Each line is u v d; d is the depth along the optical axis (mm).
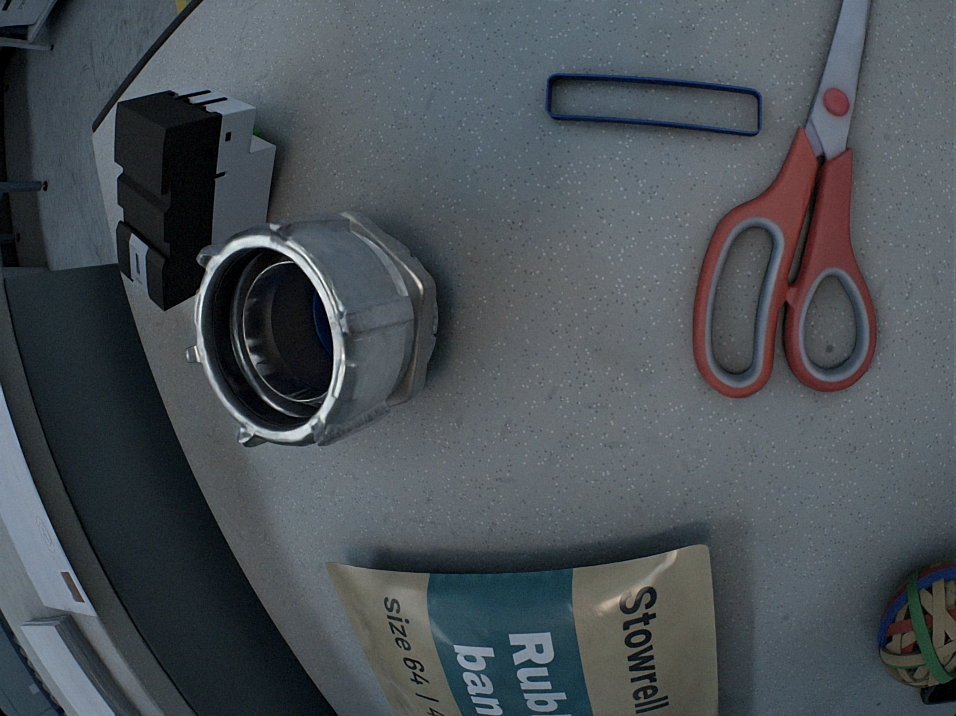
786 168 165
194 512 336
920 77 142
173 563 301
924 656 122
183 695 253
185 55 271
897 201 157
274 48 245
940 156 145
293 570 298
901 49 143
